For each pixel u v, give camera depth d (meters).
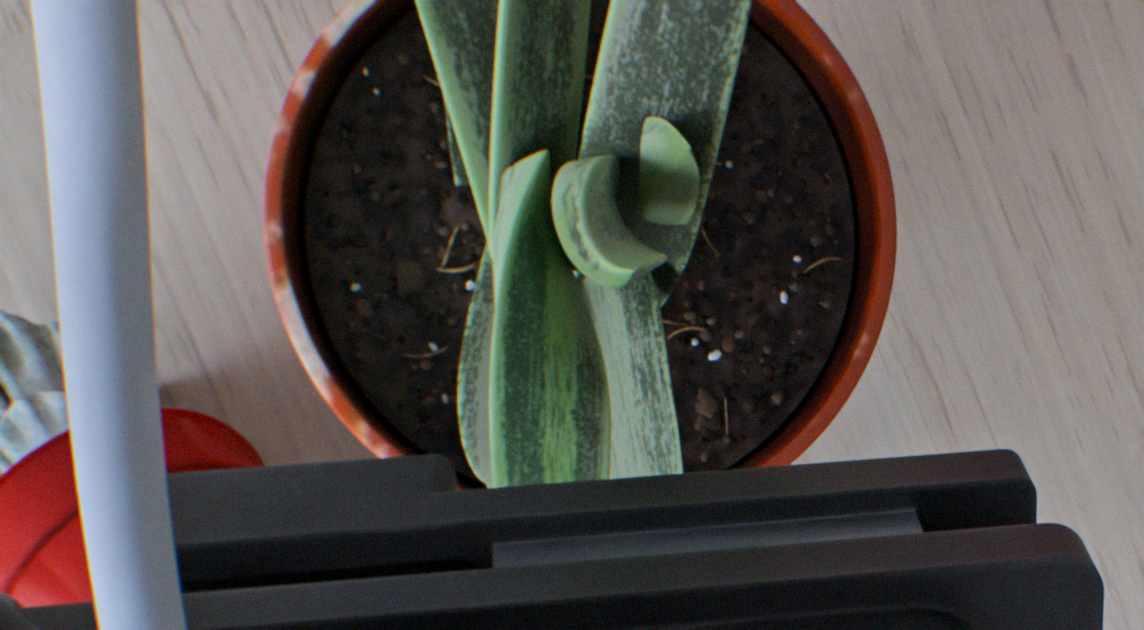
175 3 0.354
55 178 0.130
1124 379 0.389
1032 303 0.385
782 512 0.207
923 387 0.381
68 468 0.299
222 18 0.355
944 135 0.381
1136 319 0.389
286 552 0.200
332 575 0.205
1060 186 0.386
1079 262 0.387
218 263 0.356
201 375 0.356
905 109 0.380
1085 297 0.387
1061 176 0.386
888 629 0.191
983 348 0.383
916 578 0.194
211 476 0.210
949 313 0.382
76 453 0.143
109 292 0.135
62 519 0.296
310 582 0.205
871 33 0.378
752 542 0.203
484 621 0.188
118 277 0.135
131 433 0.142
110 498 0.144
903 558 0.195
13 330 0.316
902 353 0.380
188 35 0.354
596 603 0.189
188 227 0.355
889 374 0.380
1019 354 0.385
